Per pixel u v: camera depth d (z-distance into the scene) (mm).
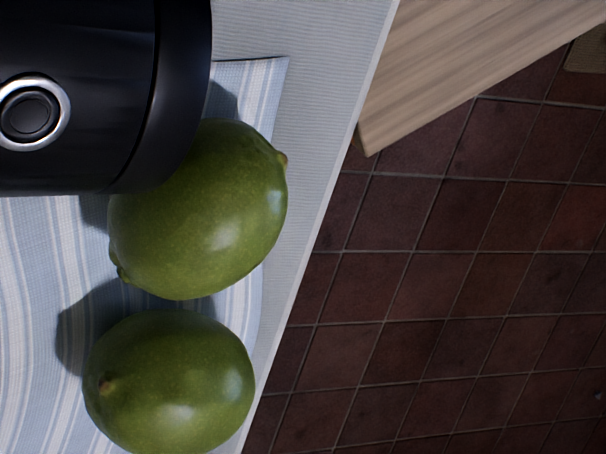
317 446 2003
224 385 385
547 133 1826
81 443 444
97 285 401
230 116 387
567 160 1892
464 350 2062
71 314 403
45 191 280
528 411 2295
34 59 245
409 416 2094
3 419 416
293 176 420
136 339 381
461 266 1914
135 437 376
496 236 1916
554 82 1765
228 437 399
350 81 407
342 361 1900
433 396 2096
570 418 2396
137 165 281
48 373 414
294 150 413
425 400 2090
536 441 2379
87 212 381
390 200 1731
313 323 1806
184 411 374
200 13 272
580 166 1919
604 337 2276
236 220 336
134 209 342
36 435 429
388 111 624
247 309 447
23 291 387
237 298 440
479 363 2110
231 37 370
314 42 389
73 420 434
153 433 374
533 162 1851
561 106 1807
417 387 2060
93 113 260
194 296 355
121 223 346
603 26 1735
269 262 440
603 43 1757
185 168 337
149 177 289
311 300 1772
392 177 1704
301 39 385
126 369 375
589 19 662
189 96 274
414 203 1763
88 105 258
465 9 609
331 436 2007
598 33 1738
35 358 407
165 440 377
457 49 623
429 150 1711
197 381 378
